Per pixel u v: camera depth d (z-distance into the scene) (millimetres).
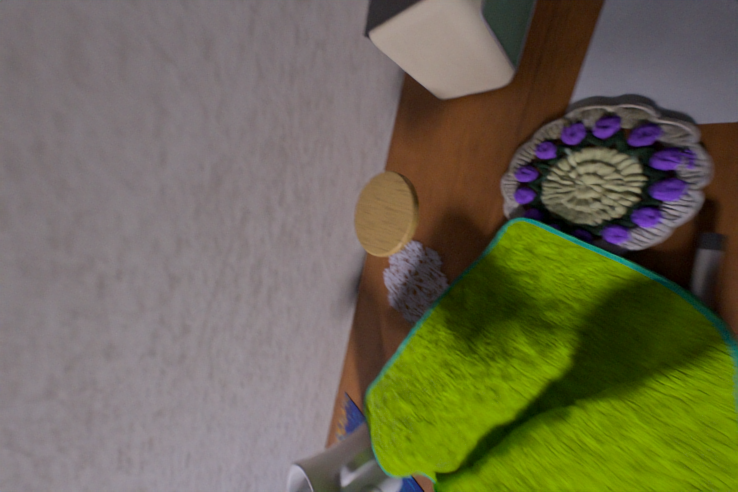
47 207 188
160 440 284
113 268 221
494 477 198
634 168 172
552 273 203
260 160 276
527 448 185
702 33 155
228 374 316
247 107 255
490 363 194
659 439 138
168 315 257
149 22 197
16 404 204
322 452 299
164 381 271
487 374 192
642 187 169
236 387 328
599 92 191
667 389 133
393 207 222
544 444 177
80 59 180
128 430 261
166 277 248
